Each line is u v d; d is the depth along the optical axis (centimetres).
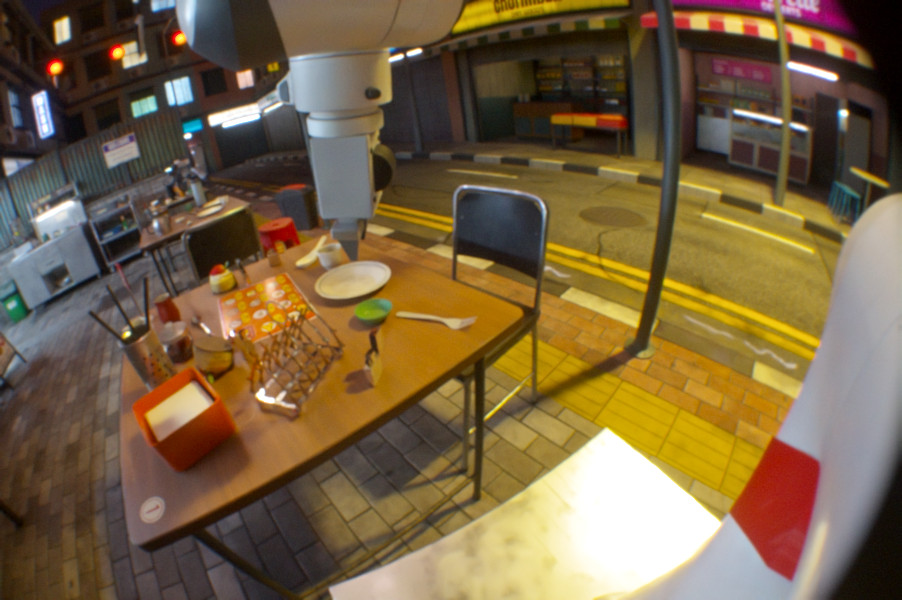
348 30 15.8
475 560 28.6
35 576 63.5
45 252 338.0
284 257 109.2
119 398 172.9
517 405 134.3
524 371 150.6
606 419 116.4
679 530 23.6
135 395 58.0
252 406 52.7
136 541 30.7
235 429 47.8
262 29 13.2
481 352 57.8
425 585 27.1
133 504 36.0
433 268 255.1
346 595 27.0
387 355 59.3
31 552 73.2
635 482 30.9
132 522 33.3
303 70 24.3
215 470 41.7
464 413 100.1
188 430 41.1
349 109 26.1
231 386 57.7
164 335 64.2
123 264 453.0
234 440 46.5
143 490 38.3
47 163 348.6
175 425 43.3
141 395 57.9
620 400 122.1
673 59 78.4
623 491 30.5
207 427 43.5
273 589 57.7
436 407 142.2
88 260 387.2
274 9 12.6
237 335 60.8
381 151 31.7
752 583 5.1
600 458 35.3
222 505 36.7
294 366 60.4
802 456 5.4
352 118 27.4
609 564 23.9
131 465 42.4
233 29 12.4
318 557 90.8
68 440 140.8
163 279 191.5
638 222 272.4
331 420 48.2
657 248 117.7
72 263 372.2
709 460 84.1
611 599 17.9
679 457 90.8
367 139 28.6
